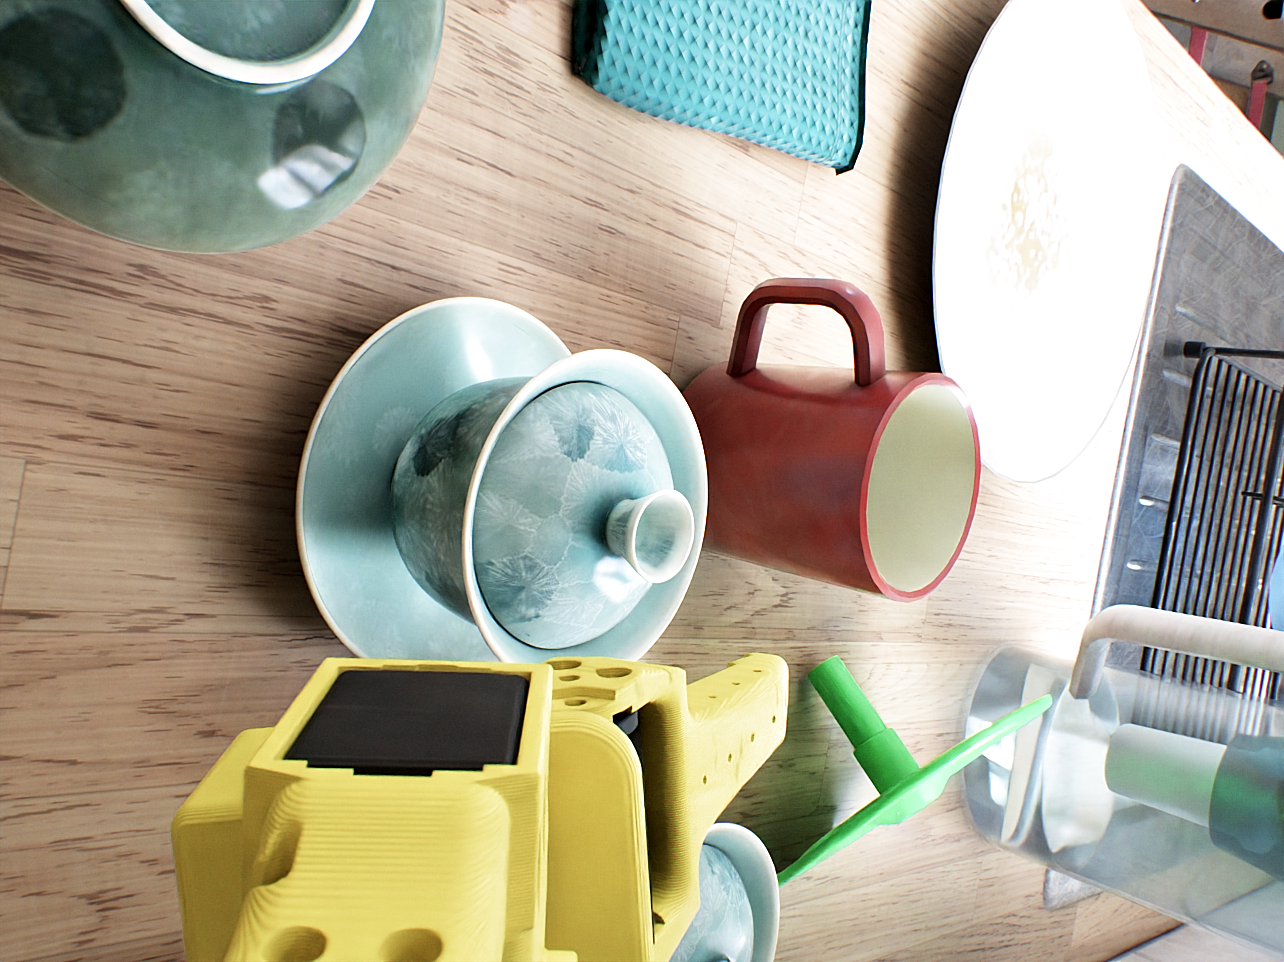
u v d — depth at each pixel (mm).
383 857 116
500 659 317
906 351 594
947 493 467
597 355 328
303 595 361
